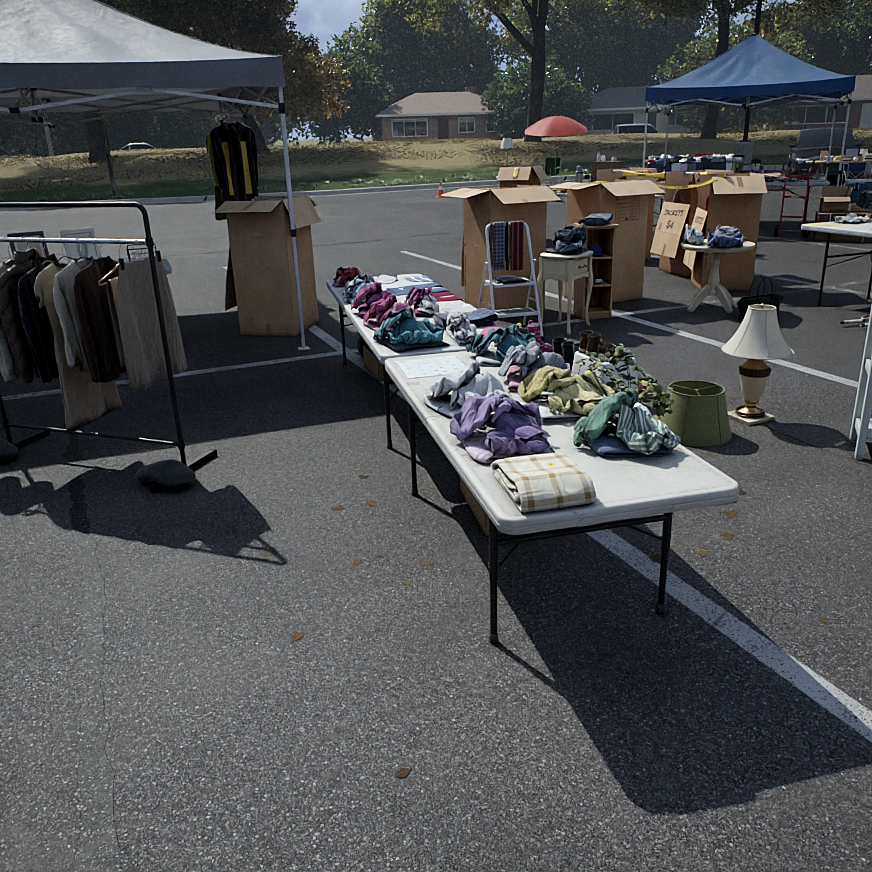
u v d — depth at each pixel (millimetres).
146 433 4689
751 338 4363
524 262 7379
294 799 2031
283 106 5861
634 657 2541
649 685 2409
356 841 1903
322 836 1920
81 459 4324
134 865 1858
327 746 2206
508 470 2296
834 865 1802
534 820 1946
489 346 3855
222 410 5057
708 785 2034
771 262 10049
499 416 2628
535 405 2673
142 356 3790
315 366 5993
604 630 2684
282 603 2903
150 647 2671
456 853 1863
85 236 6028
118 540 3412
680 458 2523
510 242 6571
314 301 7365
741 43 13236
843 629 2649
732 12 35247
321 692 2425
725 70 12899
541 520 2169
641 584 2952
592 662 2523
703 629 2673
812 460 4007
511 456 2539
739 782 2040
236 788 2072
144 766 2156
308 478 3984
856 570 2999
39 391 5585
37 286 3753
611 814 1956
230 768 2139
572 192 7805
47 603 2951
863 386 4137
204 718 2330
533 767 2110
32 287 3835
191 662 2586
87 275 3718
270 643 2672
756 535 3282
